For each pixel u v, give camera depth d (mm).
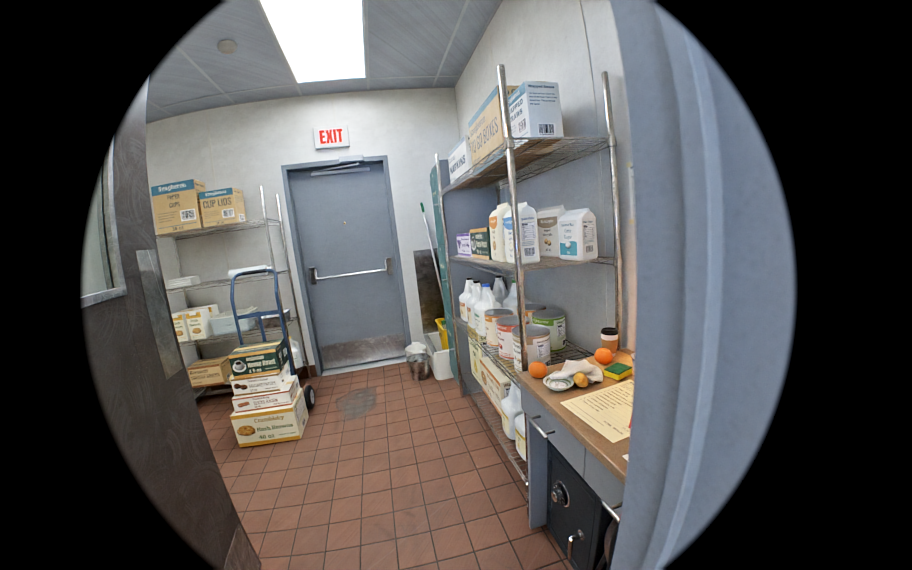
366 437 2056
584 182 1371
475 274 2352
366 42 2066
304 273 3054
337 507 1473
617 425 761
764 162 105
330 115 2812
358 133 2887
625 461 636
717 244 133
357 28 1896
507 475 1587
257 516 1415
